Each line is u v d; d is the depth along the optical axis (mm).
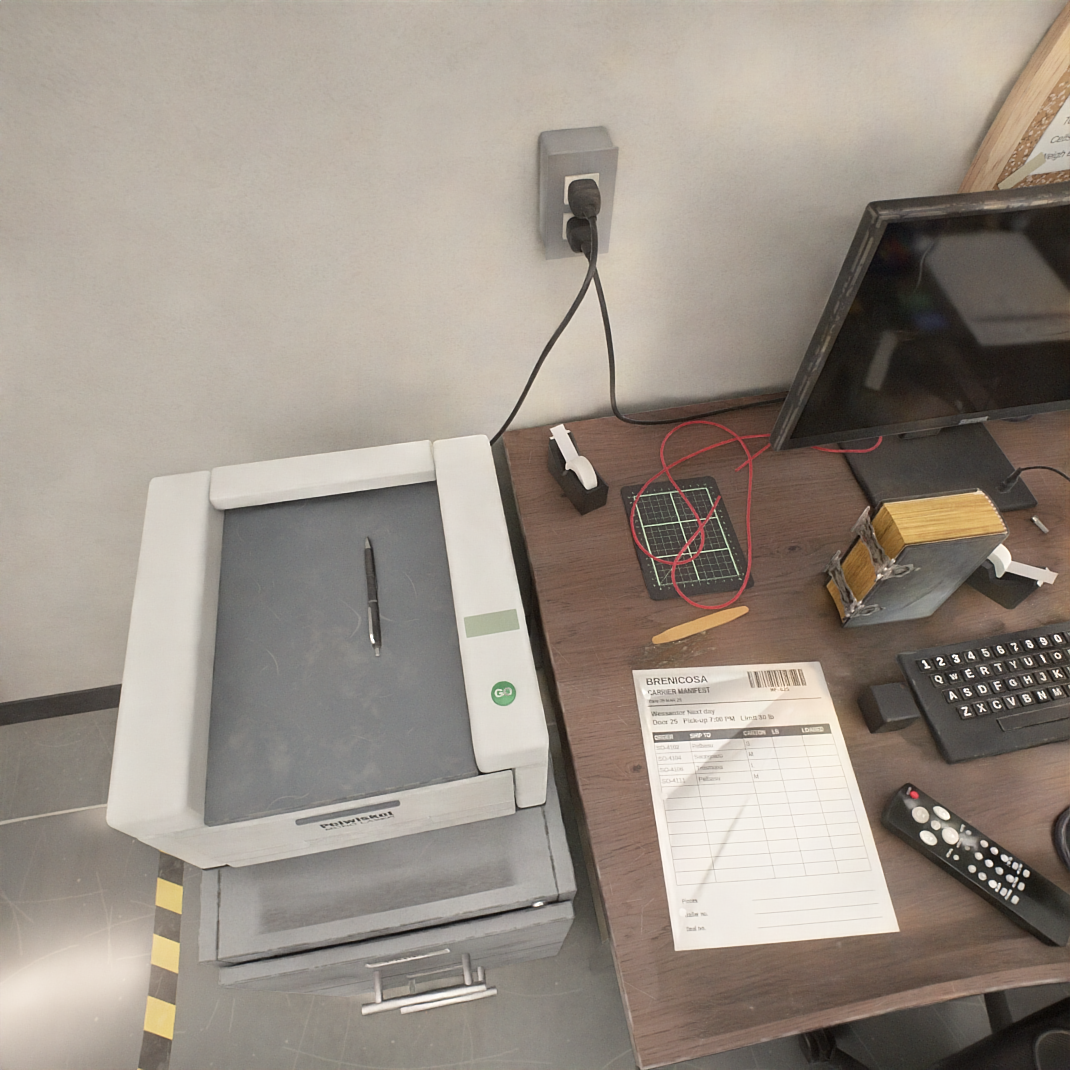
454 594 679
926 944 671
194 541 709
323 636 697
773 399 1054
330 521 774
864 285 675
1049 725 776
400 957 779
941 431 1014
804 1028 635
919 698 797
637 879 704
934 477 968
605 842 723
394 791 623
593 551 916
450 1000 1116
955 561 747
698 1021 638
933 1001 647
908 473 972
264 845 676
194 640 652
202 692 646
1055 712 779
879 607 817
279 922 717
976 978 656
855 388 800
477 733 602
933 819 711
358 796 615
